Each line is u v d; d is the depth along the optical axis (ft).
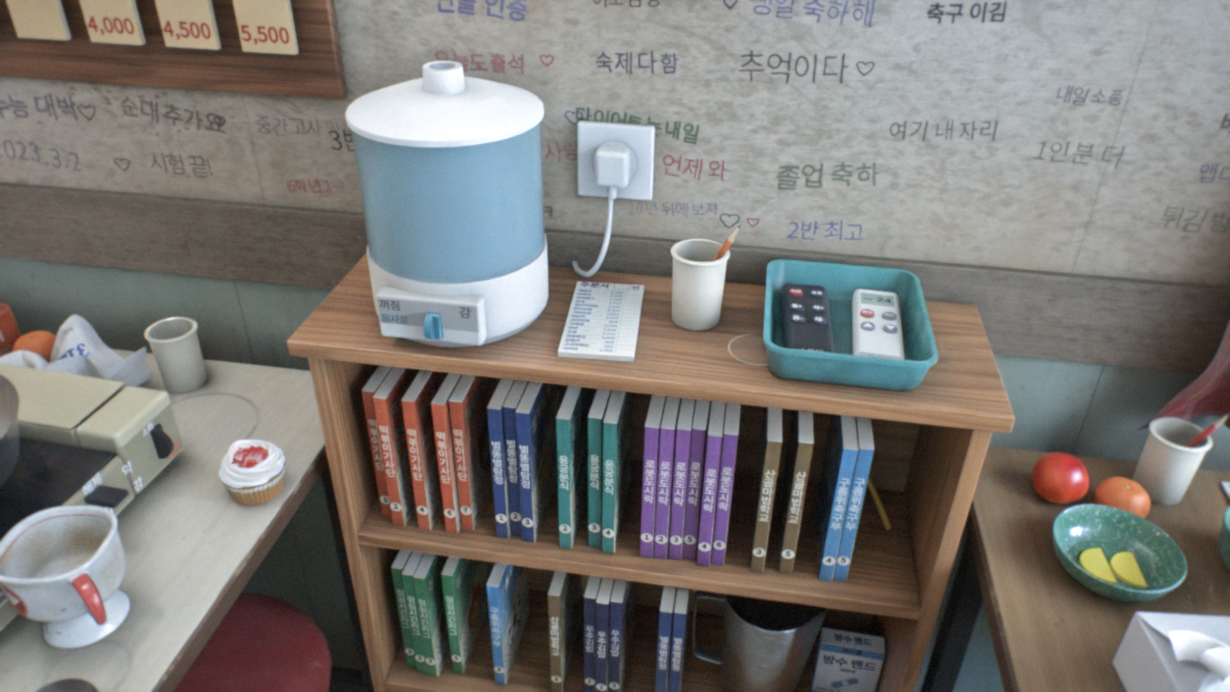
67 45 3.312
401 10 3.089
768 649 3.598
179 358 3.639
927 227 3.190
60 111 3.516
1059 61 2.834
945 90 2.936
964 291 3.252
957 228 3.174
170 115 3.447
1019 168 3.029
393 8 3.090
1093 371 3.379
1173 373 3.330
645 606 4.329
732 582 3.291
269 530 3.085
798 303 3.075
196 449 3.422
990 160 3.031
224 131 3.445
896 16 2.843
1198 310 3.147
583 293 3.242
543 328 3.072
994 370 2.897
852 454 2.986
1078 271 3.184
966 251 3.213
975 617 3.728
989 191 3.087
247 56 3.220
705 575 3.318
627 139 3.169
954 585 3.753
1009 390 3.480
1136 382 3.374
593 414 3.113
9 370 3.305
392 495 3.422
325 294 3.770
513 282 2.906
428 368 2.942
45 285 3.992
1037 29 2.797
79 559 2.739
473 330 2.849
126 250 3.769
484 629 4.197
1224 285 3.125
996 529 3.125
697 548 3.434
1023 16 2.784
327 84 3.226
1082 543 3.053
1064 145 2.966
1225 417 3.106
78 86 3.446
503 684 3.937
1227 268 3.092
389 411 3.221
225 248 3.682
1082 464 3.191
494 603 3.667
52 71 3.379
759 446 3.532
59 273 3.943
